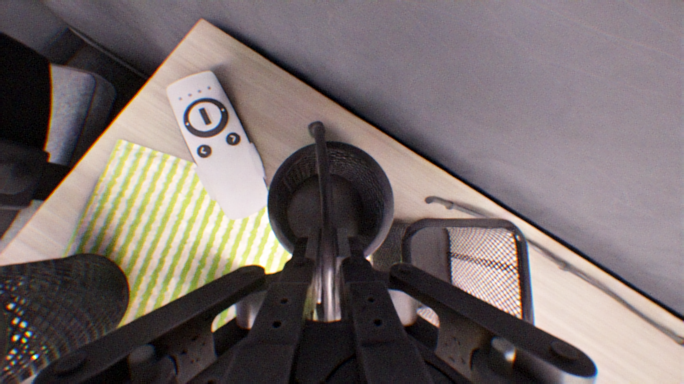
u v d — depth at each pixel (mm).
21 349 149
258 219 256
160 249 244
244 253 250
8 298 149
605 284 282
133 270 239
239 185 239
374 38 193
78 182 248
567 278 279
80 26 859
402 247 166
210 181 237
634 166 166
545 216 281
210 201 254
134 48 693
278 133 273
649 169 162
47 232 239
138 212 247
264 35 274
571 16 117
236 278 93
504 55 150
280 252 253
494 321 74
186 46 277
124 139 257
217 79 260
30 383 222
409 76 208
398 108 256
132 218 245
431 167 283
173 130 263
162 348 68
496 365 66
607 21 111
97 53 1020
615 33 113
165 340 69
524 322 74
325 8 194
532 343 66
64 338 175
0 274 158
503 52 148
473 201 281
